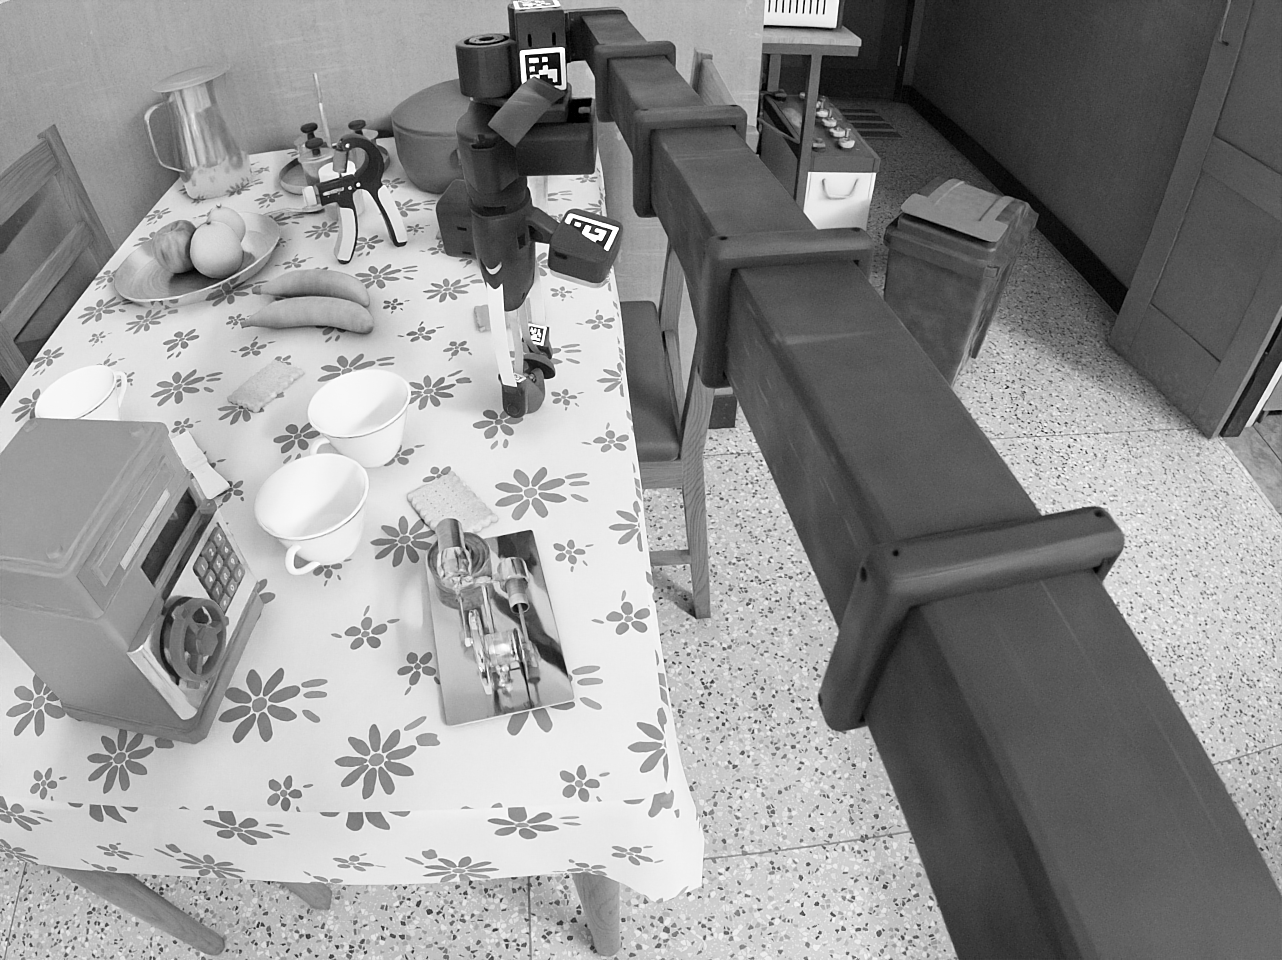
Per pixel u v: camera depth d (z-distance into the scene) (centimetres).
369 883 54.7
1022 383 203.6
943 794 13.8
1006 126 283.4
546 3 48.7
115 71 115.6
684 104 36.0
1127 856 10.8
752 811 123.2
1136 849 10.9
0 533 39.3
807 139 179.2
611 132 137.1
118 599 42.4
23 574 37.9
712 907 112.1
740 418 192.5
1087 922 10.1
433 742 51.9
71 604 39.9
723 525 167.8
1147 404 198.2
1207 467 180.2
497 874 55.5
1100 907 10.3
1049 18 239.5
